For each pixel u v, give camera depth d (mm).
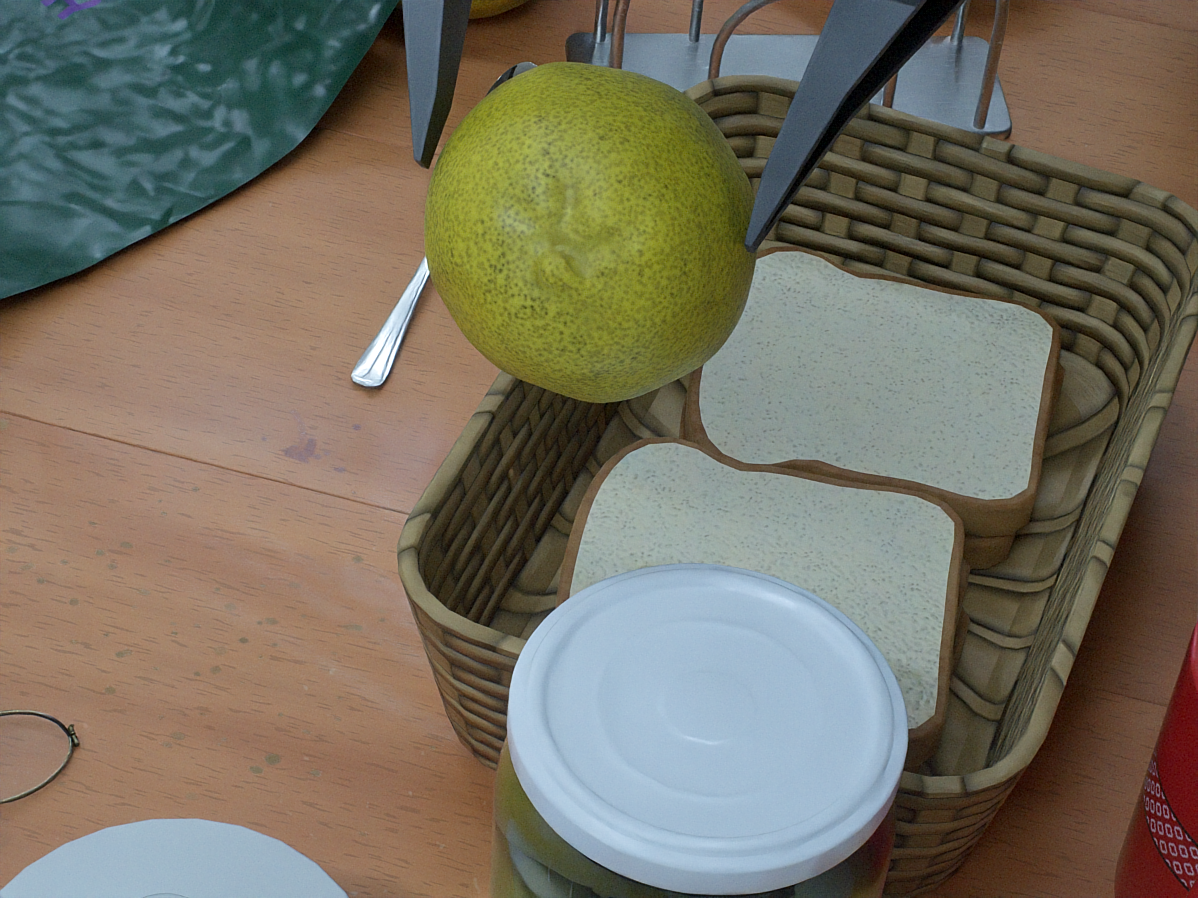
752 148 872
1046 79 988
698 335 602
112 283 880
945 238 867
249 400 847
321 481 825
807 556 757
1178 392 878
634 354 594
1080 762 770
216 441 834
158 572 796
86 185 907
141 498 815
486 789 749
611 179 581
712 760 586
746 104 864
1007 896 736
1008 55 996
